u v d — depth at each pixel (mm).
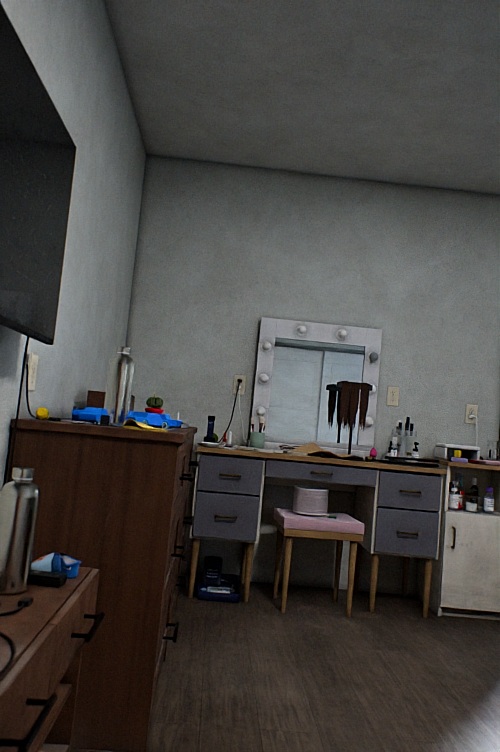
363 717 2062
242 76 2835
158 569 1769
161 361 3698
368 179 3844
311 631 2858
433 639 2921
